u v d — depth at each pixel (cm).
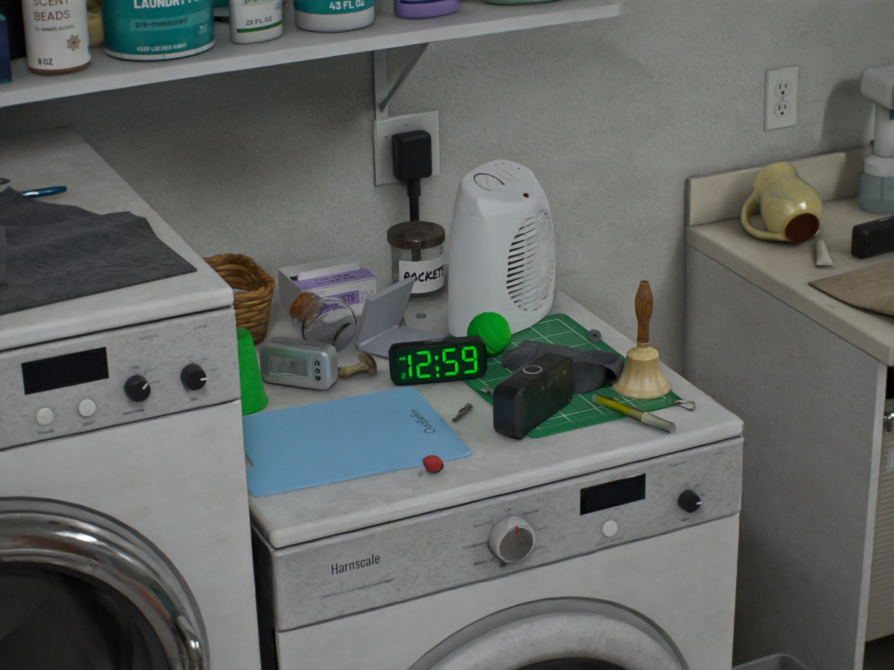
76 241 240.3
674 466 267.1
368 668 257.6
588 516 263.8
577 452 262.2
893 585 351.7
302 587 248.2
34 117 300.4
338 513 248.1
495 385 281.1
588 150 345.6
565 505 261.5
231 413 235.4
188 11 266.2
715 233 355.7
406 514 251.0
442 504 252.9
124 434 230.3
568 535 263.5
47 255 237.0
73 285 229.9
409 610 257.1
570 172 345.6
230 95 313.2
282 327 302.6
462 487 254.0
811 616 345.0
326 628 252.4
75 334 222.9
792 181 347.3
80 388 225.4
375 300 289.9
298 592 248.2
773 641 358.7
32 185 264.5
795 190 345.4
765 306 340.6
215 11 292.1
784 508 347.0
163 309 226.4
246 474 257.4
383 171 329.2
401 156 325.8
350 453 262.4
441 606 259.1
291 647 251.2
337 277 304.6
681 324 367.7
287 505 250.3
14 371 221.1
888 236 343.3
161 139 310.8
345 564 249.6
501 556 257.1
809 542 341.3
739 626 369.3
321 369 279.5
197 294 228.0
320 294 301.6
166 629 236.6
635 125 348.0
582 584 268.0
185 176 314.7
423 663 262.1
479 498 255.2
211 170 316.3
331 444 264.9
